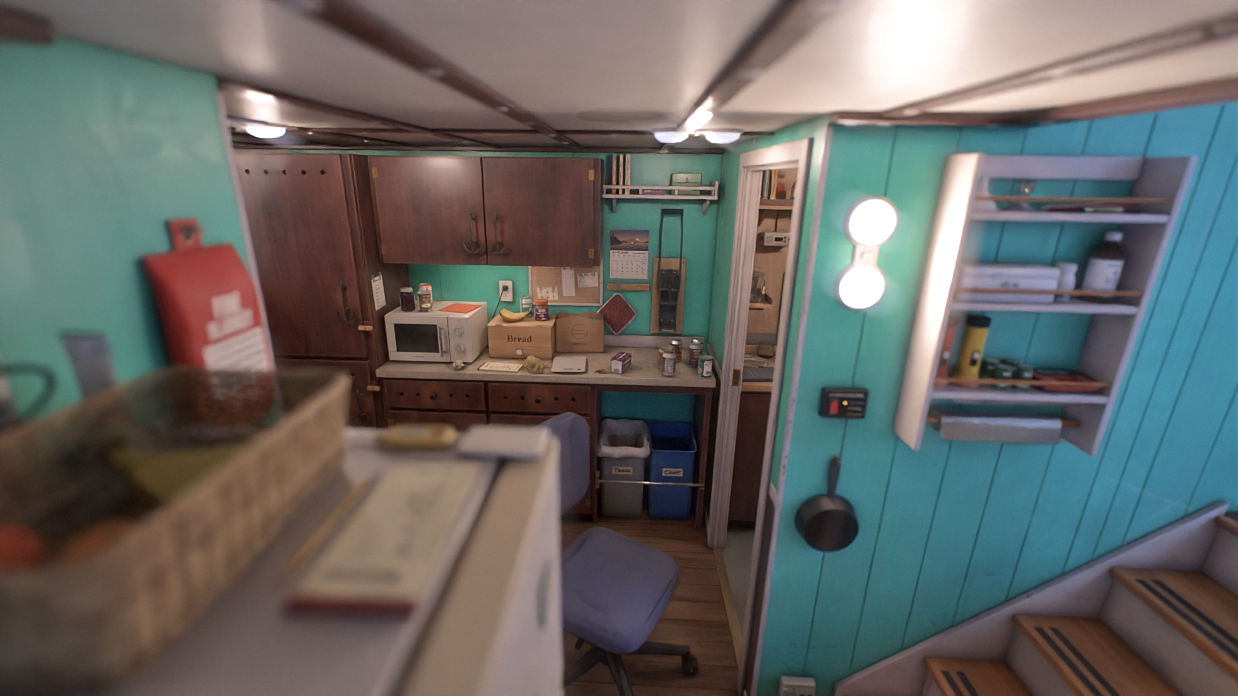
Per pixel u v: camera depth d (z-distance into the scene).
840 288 1.321
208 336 0.775
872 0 0.451
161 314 0.729
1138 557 1.505
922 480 1.489
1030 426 1.333
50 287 0.602
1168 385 1.368
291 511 0.509
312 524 0.505
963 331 1.352
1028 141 1.208
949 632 1.630
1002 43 0.584
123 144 0.684
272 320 2.544
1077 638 1.499
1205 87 0.772
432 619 0.416
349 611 0.399
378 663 0.362
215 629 0.388
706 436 2.638
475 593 0.427
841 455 1.478
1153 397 1.380
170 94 0.751
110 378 0.577
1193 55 0.627
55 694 0.338
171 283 0.727
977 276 1.213
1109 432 1.416
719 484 2.550
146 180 0.717
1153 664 1.409
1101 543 1.522
